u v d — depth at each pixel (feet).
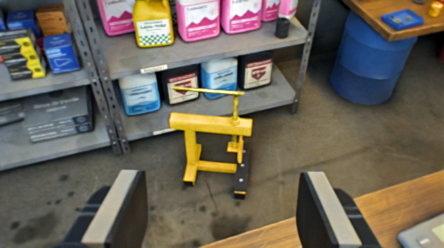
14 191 5.629
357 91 6.978
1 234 5.133
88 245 0.266
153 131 6.032
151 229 5.223
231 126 5.082
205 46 5.479
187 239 5.127
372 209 2.163
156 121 6.184
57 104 5.887
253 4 5.469
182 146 6.319
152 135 6.486
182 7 5.134
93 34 4.491
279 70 7.221
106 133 5.974
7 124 6.079
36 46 4.766
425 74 7.844
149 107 6.252
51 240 5.084
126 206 0.308
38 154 5.646
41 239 5.092
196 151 5.798
